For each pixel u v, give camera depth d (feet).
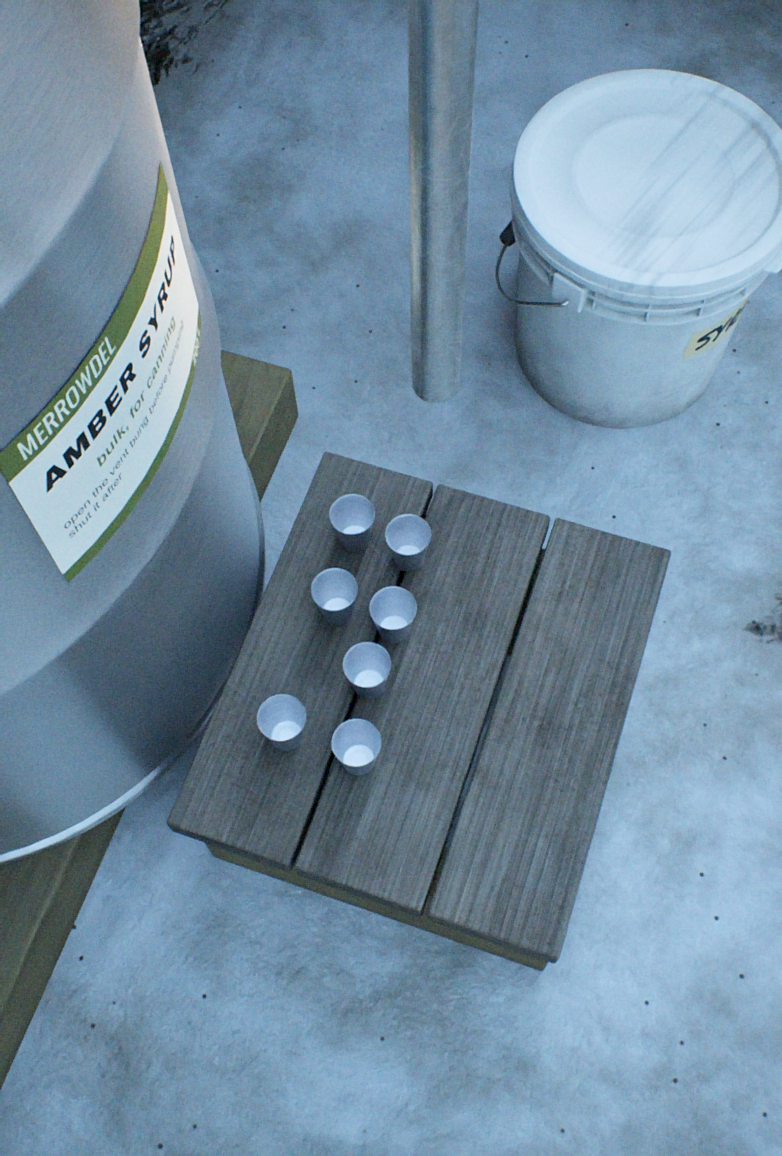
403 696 3.347
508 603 3.458
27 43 1.732
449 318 1.893
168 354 2.557
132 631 2.934
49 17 1.772
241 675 3.384
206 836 3.196
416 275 1.821
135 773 3.494
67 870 3.534
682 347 3.996
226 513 3.275
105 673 2.950
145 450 2.573
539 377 4.416
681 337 3.937
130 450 2.505
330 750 3.288
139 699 3.194
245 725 3.321
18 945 3.423
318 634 3.431
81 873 3.656
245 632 3.756
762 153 3.867
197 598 3.206
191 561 3.070
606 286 3.682
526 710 3.322
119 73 2.041
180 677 3.342
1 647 2.544
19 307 1.949
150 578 2.873
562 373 4.263
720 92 3.953
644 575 3.486
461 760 3.266
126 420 2.438
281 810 3.219
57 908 3.546
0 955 3.413
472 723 3.309
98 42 1.961
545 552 3.527
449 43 1.431
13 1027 3.481
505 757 3.267
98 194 2.051
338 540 3.556
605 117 3.947
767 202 3.782
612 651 3.389
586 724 3.301
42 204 1.894
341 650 3.409
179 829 3.216
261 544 3.892
